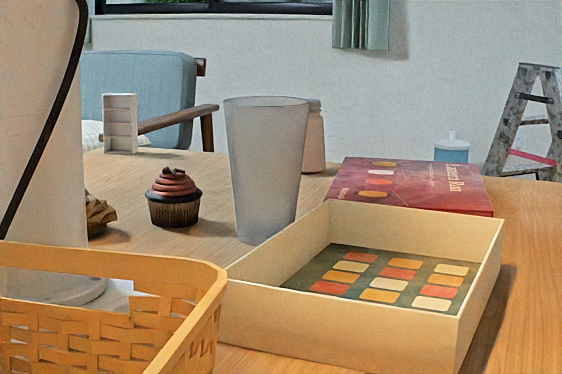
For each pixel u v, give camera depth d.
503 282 0.668
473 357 0.521
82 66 2.923
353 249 0.739
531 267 0.707
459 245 0.710
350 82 3.948
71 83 0.537
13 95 0.520
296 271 0.688
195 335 0.356
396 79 3.859
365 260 0.707
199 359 0.382
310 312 0.508
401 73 3.843
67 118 0.553
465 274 0.669
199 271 0.425
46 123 0.529
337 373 0.500
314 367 0.508
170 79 2.799
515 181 1.071
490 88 3.702
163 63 2.807
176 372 0.336
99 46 4.418
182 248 0.758
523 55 3.603
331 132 4.051
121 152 1.236
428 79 3.801
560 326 0.569
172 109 2.802
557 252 0.751
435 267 0.688
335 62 3.950
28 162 0.527
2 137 0.528
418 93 3.837
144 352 0.441
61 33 0.530
